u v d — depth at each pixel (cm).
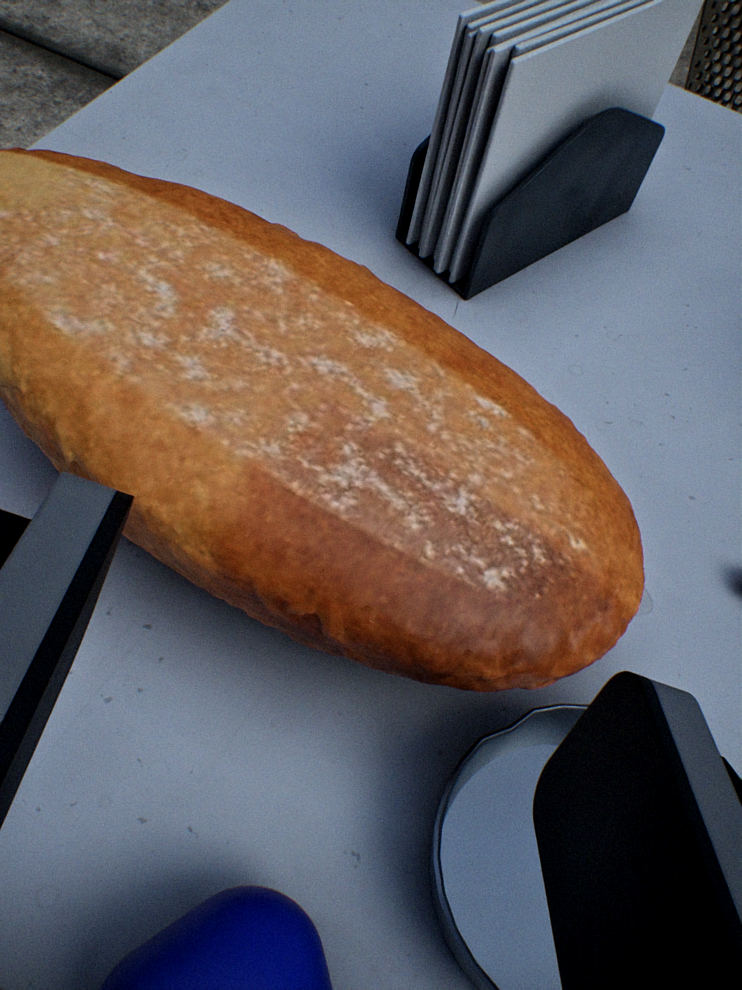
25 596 6.9
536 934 29.6
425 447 29.3
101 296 29.6
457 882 30.2
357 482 28.3
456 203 41.4
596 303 45.9
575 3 37.7
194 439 28.1
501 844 31.0
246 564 27.9
